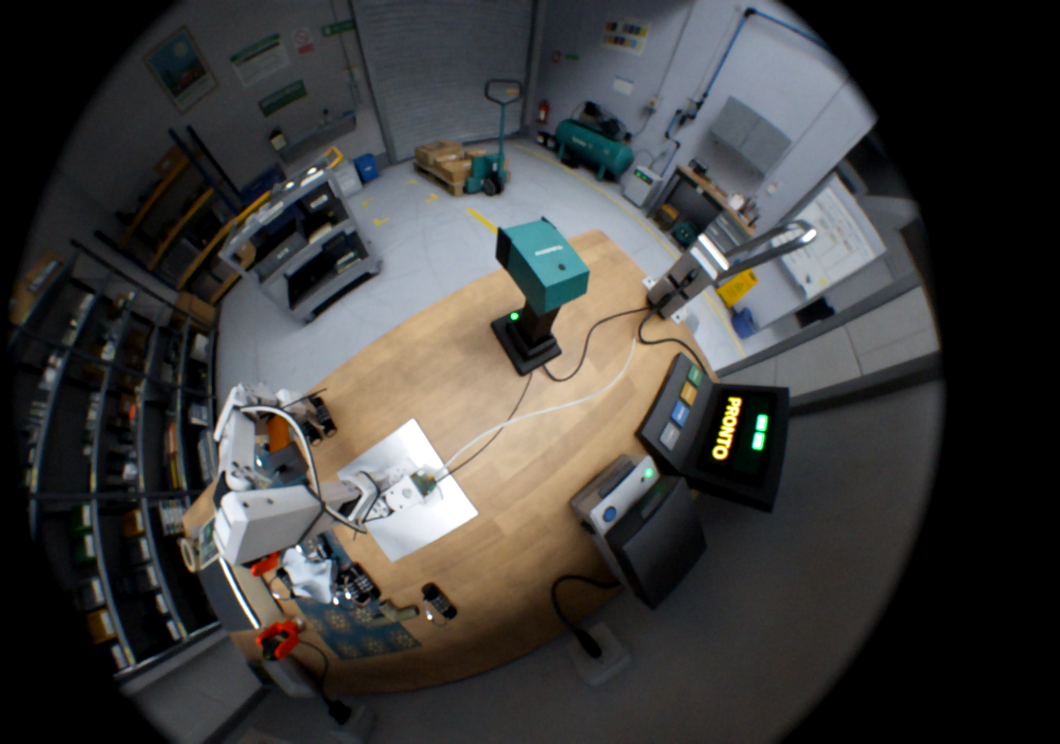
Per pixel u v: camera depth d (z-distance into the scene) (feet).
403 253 5.288
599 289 1.356
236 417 0.368
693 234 5.109
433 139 7.281
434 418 1.108
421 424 1.098
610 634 0.449
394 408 1.123
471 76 4.544
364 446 1.059
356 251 4.222
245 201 3.577
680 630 0.276
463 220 5.689
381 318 4.666
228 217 3.902
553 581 0.822
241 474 0.258
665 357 1.202
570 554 0.870
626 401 1.118
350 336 4.549
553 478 1.008
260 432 0.599
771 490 0.299
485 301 1.312
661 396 1.042
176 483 1.629
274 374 4.294
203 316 4.345
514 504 0.974
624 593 0.710
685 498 0.554
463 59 3.597
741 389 0.733
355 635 0.648
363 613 0.724
